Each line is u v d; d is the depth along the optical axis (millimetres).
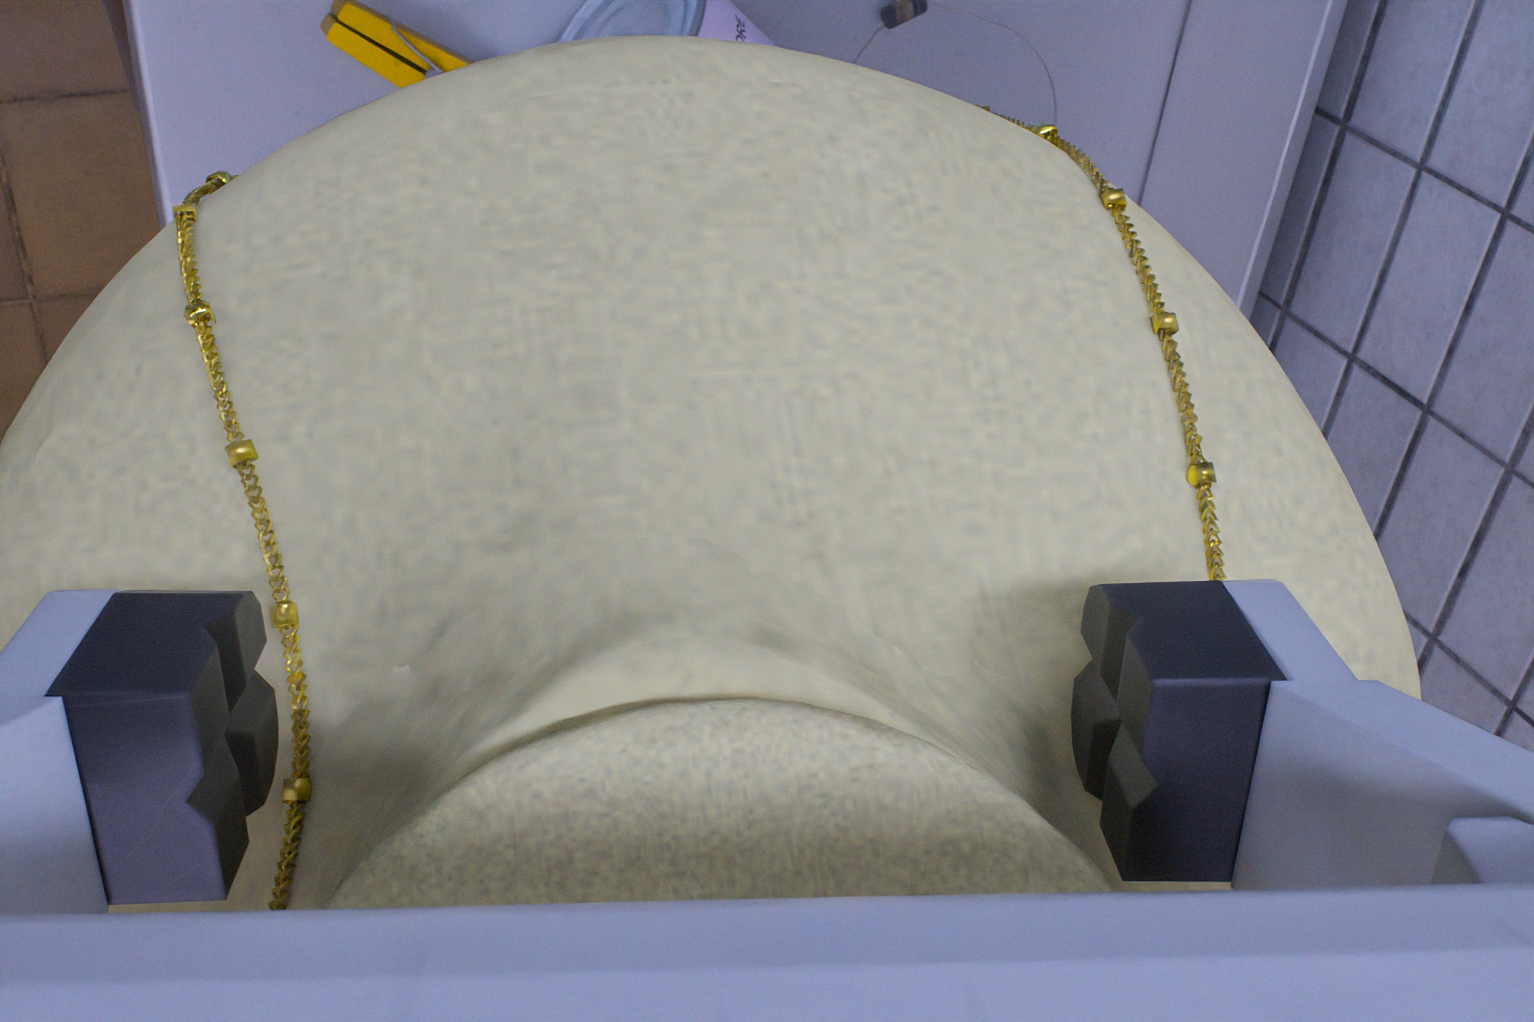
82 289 1465
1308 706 101
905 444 130
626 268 130
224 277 139
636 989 63
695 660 105
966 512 131
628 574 113
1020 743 121
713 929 68
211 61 564
